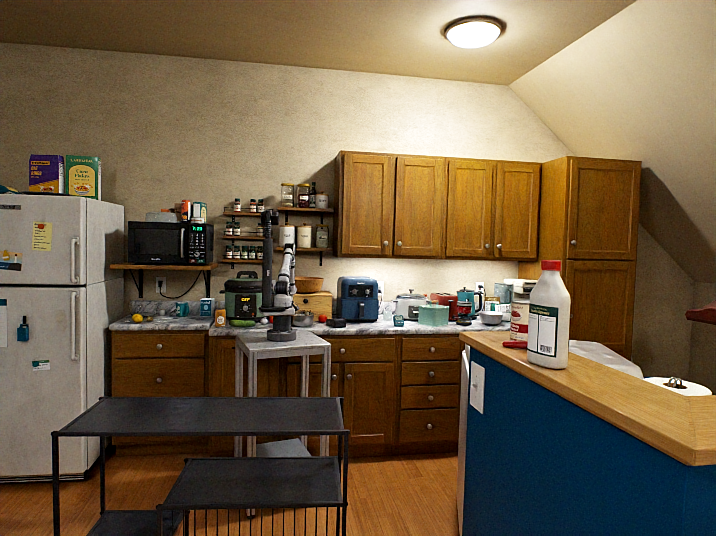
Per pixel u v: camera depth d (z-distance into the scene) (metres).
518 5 2.536
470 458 1.390
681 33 2.413
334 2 2.563
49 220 2.593
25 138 3.238
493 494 1.240
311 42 3.094
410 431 3.164
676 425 0.700
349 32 2.931
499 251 3.535
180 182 3.431
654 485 0.715
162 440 3.069
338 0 2.540
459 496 2.425
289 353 2.503
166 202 3.421
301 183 3.581
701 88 2.592
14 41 3.162
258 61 3.450
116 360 2.994
